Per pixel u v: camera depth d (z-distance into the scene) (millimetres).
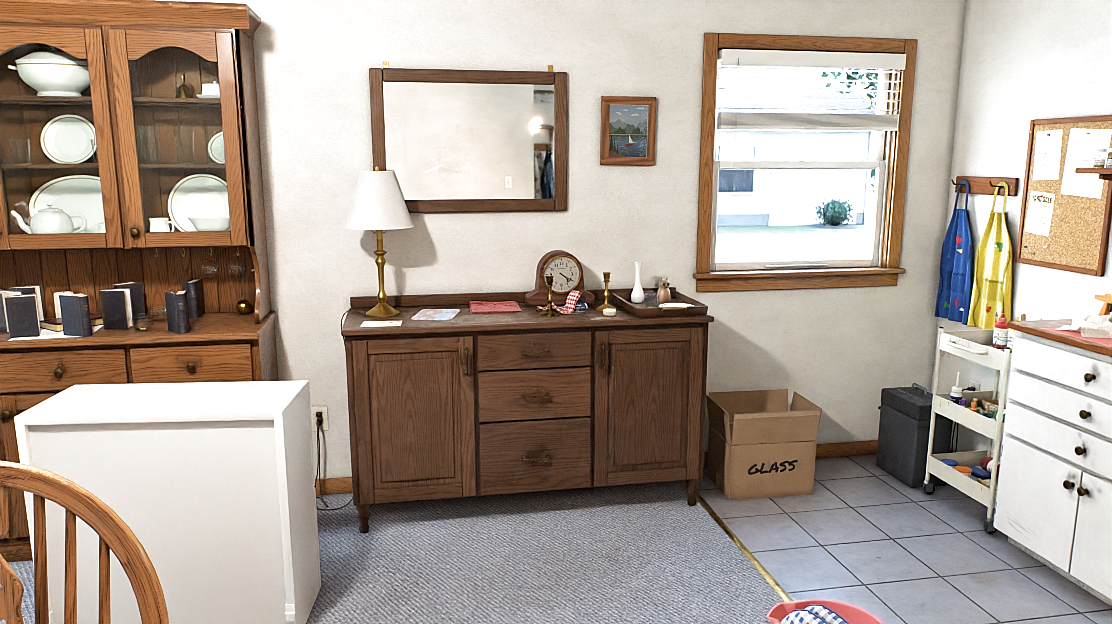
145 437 2432
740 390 4025
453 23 3447
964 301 3895
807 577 2987
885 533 3341
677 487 3801
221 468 2467
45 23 2883
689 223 3813
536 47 3530
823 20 3753
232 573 2534
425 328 3164
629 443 3444
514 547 3213
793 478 3690
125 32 2921
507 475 3364
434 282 3636
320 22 3347
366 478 3251
